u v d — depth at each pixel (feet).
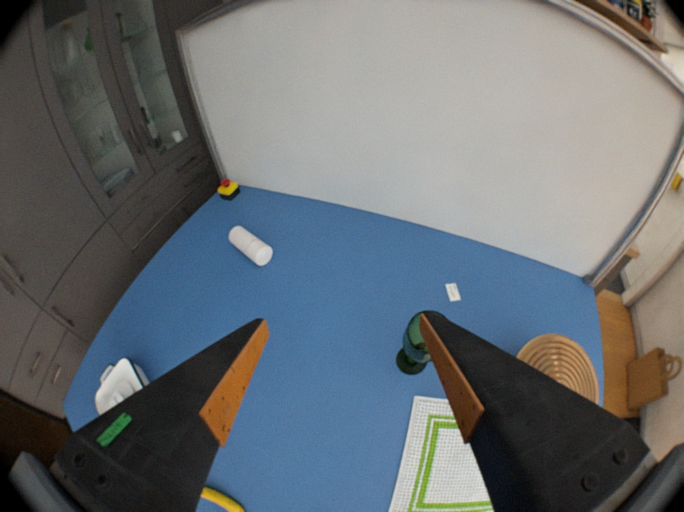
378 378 1.633
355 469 1.201
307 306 2.056
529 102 1.233
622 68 0.520
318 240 2.551
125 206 2.945
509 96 1.287
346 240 2.530
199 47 1.759
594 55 0.630
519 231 2.093
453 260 2.292
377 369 1.679
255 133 2.551
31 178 1.091
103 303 2.778
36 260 1.409
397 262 2.314
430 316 0.327
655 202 0.875
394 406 1.487
